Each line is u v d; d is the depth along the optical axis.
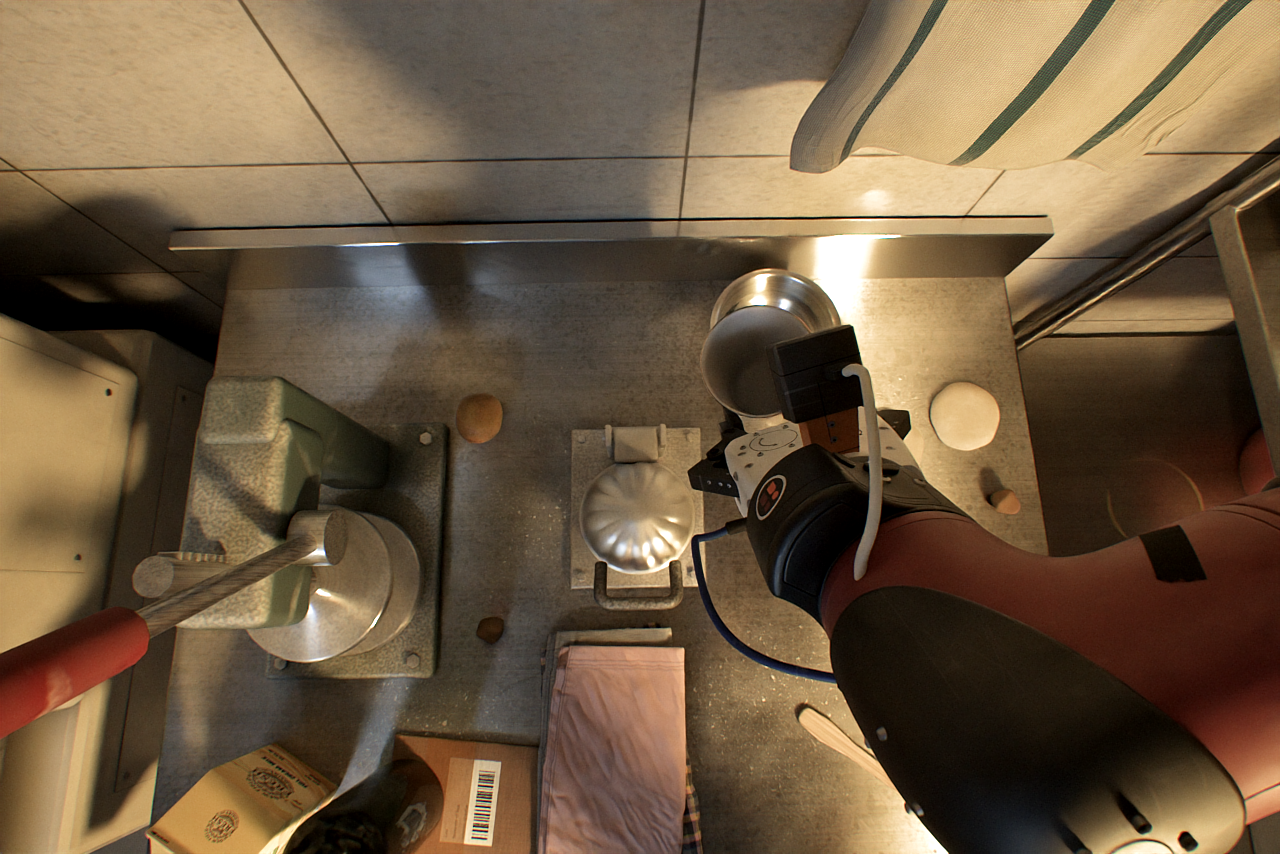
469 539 0.707
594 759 0.639
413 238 0.684
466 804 0.639
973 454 0.733
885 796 0.647
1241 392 1.005
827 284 0.783
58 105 0.512
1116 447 0.982
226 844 0.521
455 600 0.691
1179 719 0.177
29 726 0.694
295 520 0.486
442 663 0.676
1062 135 0.436
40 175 0.597
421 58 0.477
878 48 0.366
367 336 0.763
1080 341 1.024
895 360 0.760
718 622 0.340
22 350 0.626
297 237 0.684
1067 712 0.179
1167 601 0.194
